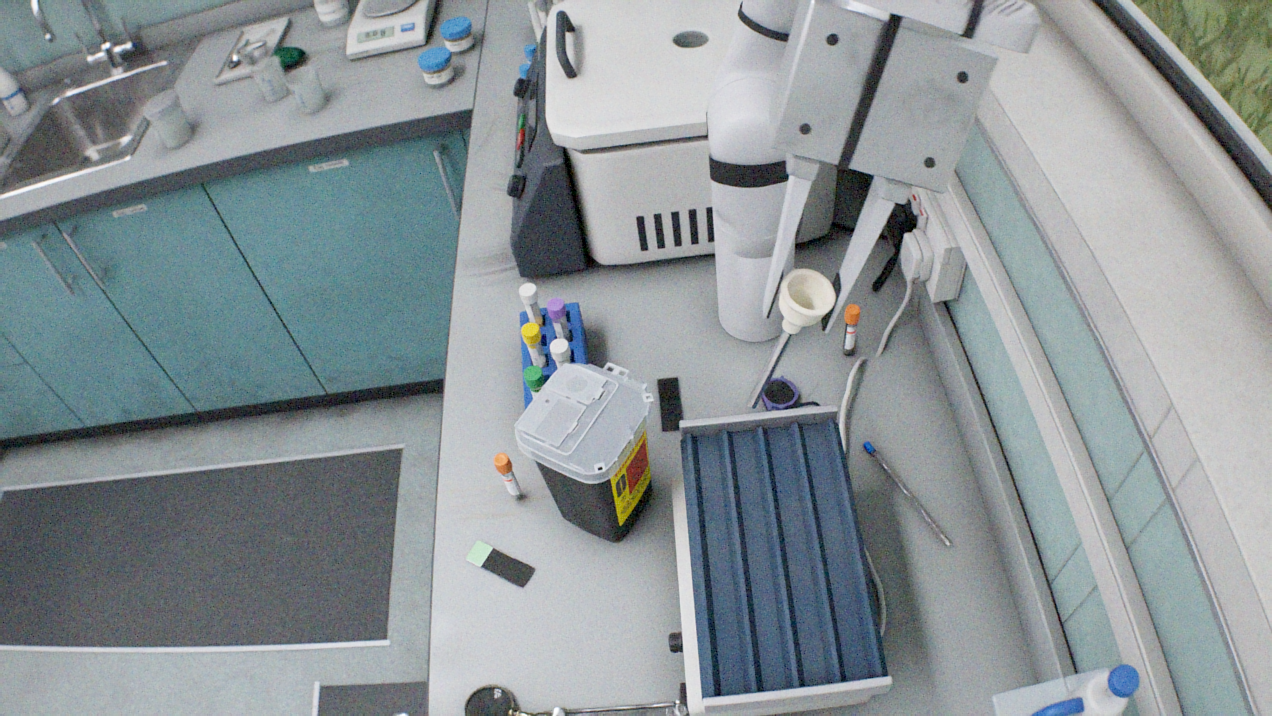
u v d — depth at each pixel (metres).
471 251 1.172
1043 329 0.697
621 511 0.827
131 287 1.679
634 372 1.009
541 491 0.919
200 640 1.776
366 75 1.529
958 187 0.841
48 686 1.709
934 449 0.901
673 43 1.032
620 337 1.045
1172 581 0.510
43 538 1.988
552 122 0.951
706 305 1.064
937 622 0.779
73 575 1.907
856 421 0.935
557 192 0.996
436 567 0.871
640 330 1.049
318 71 1.569
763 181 0.819
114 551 1.947
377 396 2.172
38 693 1.697
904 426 0.924
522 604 0.837
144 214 1.528
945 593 0.796
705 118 0.931
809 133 0.401
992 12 0.305
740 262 0.917
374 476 2.029
